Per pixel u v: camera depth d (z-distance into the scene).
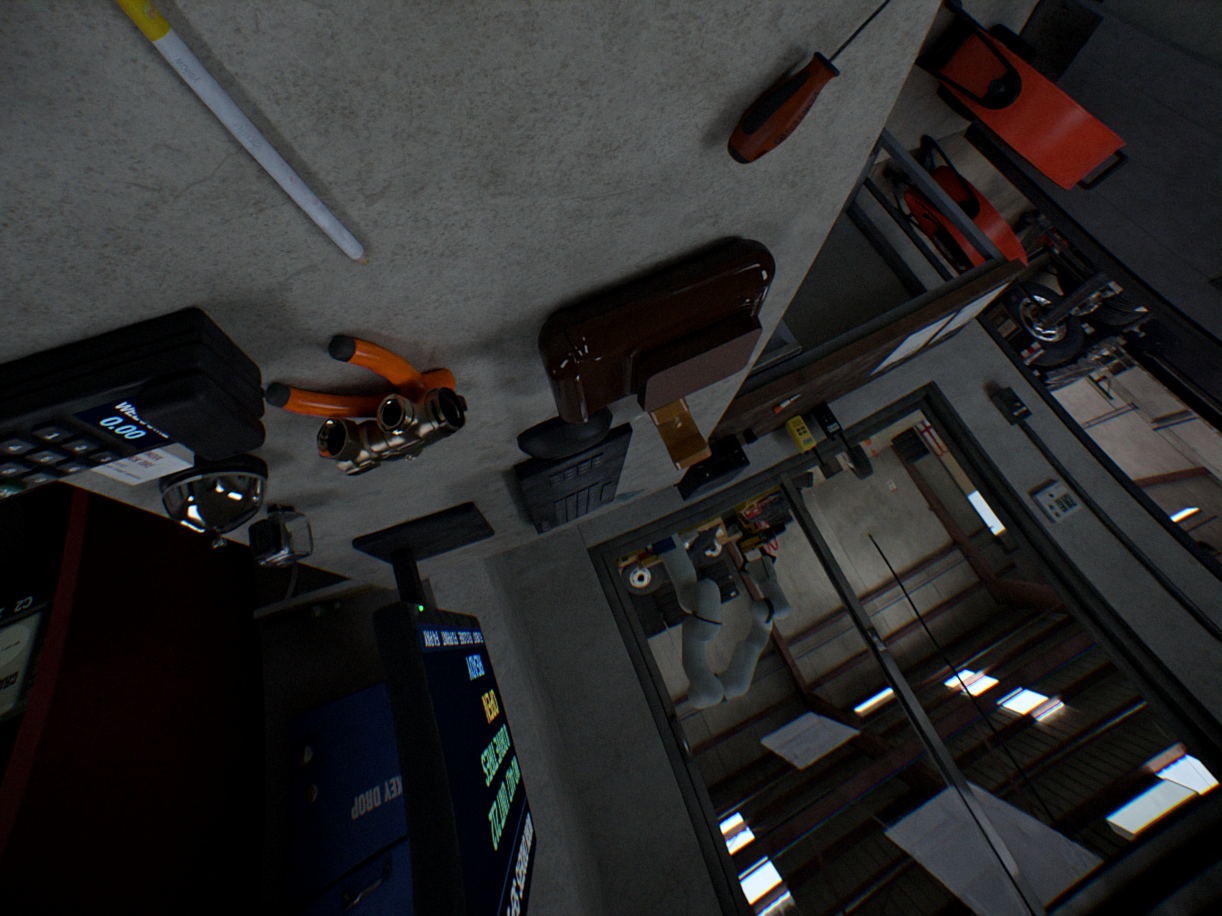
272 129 0.233
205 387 0.264
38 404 0.252
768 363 1.603
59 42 0.174
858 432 1.962
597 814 1.298
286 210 0.267
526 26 0.243
